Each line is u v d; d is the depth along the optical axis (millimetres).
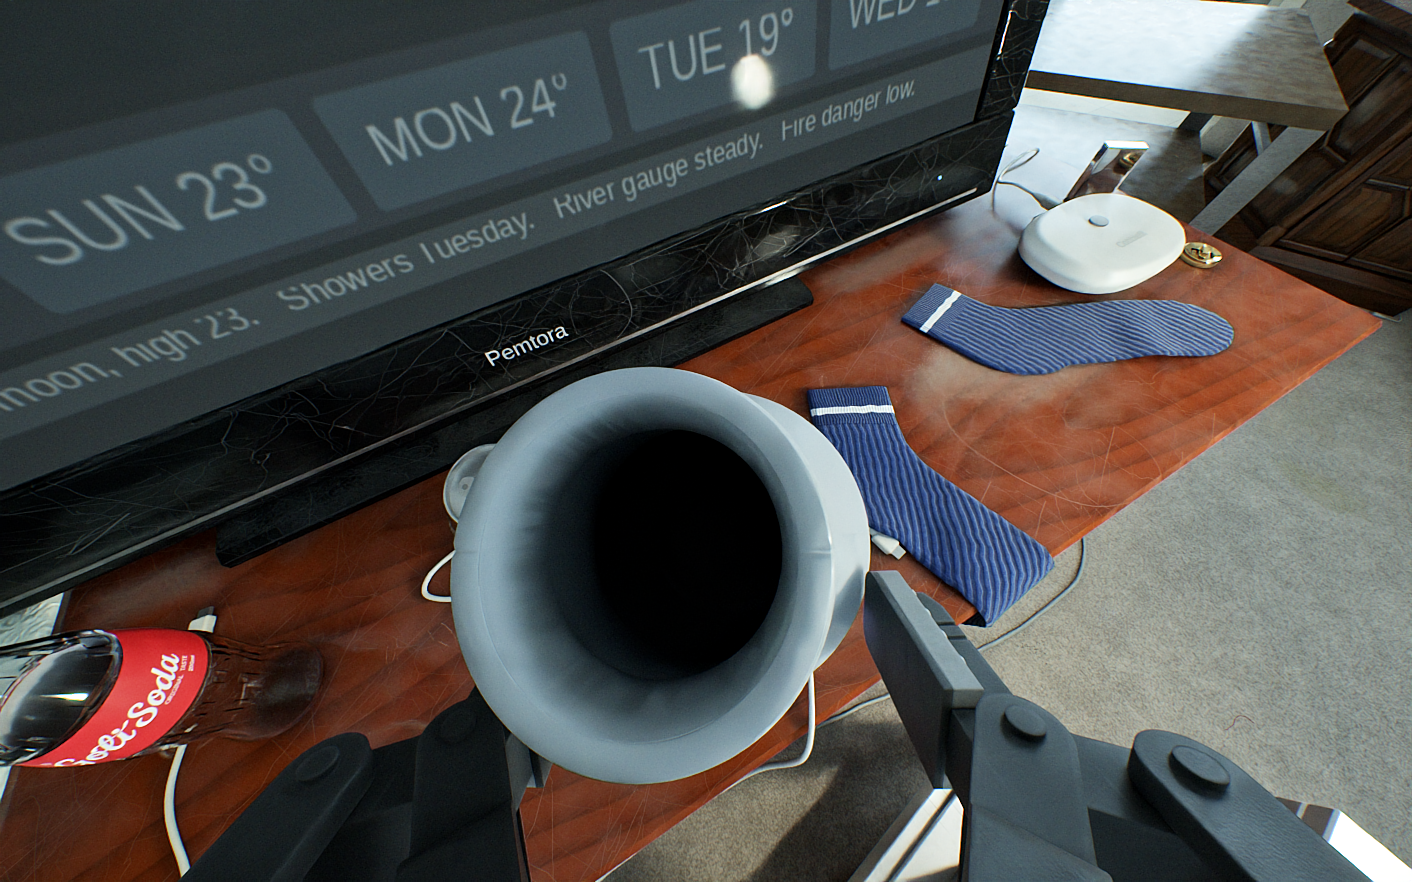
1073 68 980
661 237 325
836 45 300
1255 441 944
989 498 302
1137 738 60
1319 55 944
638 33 246
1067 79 973
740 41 272
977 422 334
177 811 235
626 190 294
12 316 204
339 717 254
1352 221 1051
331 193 228
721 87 283
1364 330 360
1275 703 701
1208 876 53
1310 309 375
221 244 221
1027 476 309
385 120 221
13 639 284
